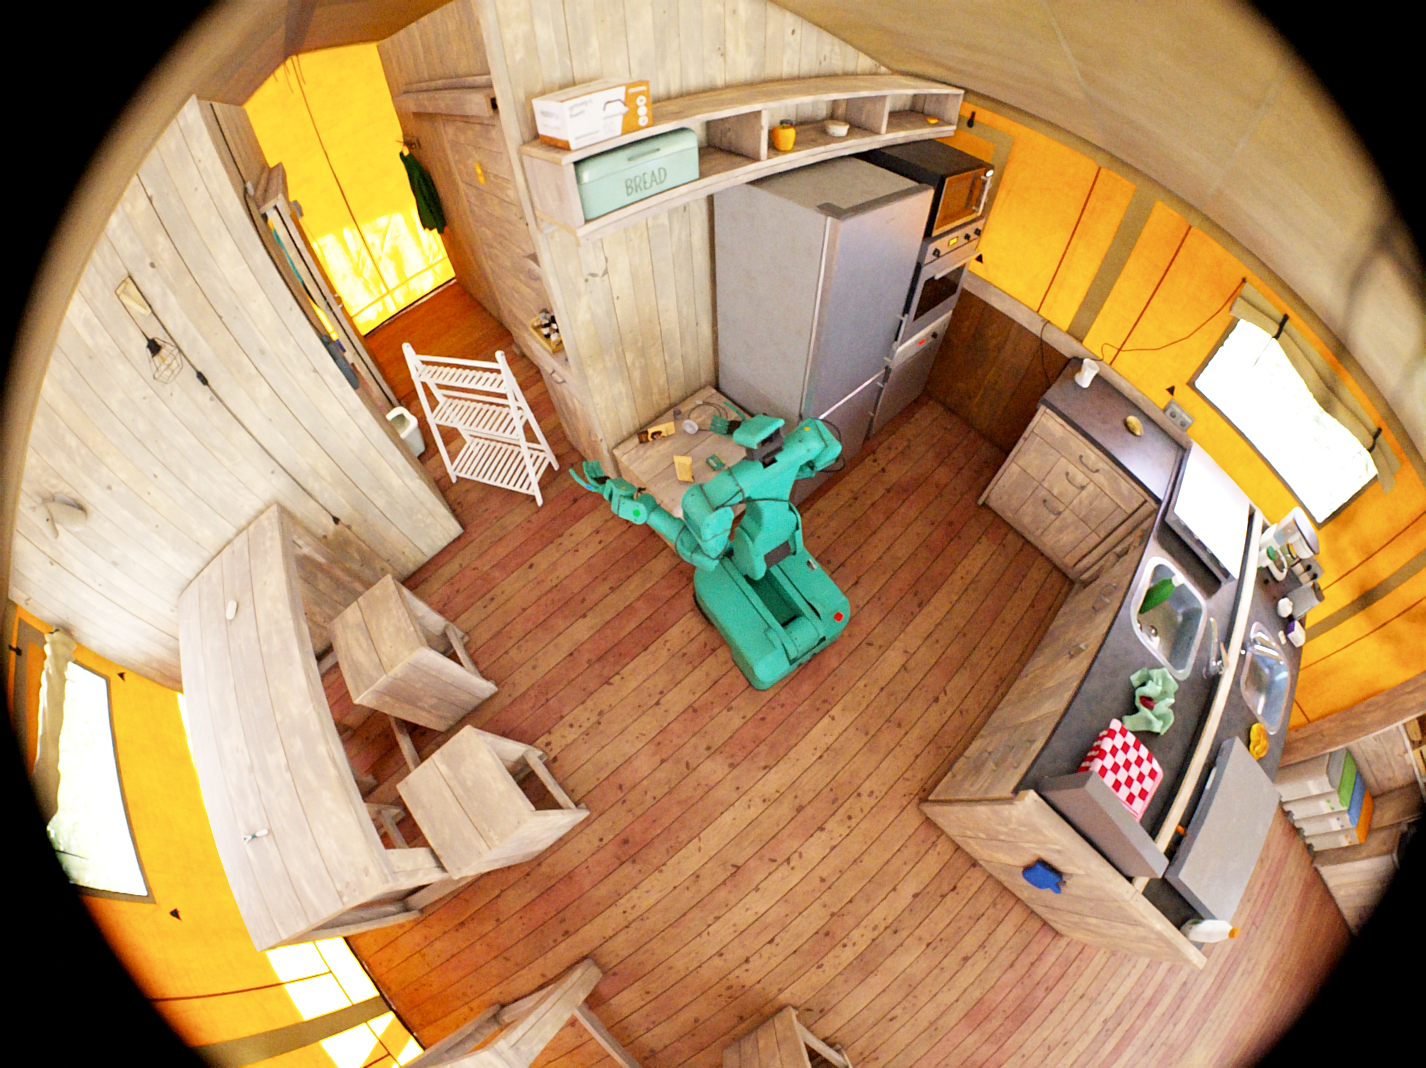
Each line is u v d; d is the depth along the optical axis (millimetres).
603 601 2539
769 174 1422
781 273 1645
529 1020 987
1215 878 879
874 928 1753
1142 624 1620
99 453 756
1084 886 1143
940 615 2488
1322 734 1448
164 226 617
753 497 1510
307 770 1081
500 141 1575
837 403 2217
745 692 2317
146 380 846
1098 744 1244
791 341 1862
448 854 1291
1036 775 1252
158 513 1111
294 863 923
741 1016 1552
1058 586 2551
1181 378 1776
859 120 1600
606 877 1884
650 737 2211
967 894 1796
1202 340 1563
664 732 2224
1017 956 1595
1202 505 1605
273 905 829
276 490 1604
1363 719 1108
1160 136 801
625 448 2307
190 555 1333
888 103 1462
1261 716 1221
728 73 1243
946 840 1938
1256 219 758
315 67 1652
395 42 1641
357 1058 886
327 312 2310
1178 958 832
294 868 915
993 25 723
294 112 1814
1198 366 1654
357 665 1595
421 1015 1394
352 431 1784
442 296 3998
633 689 2322
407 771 2062
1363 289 400
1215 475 1691
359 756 2071
